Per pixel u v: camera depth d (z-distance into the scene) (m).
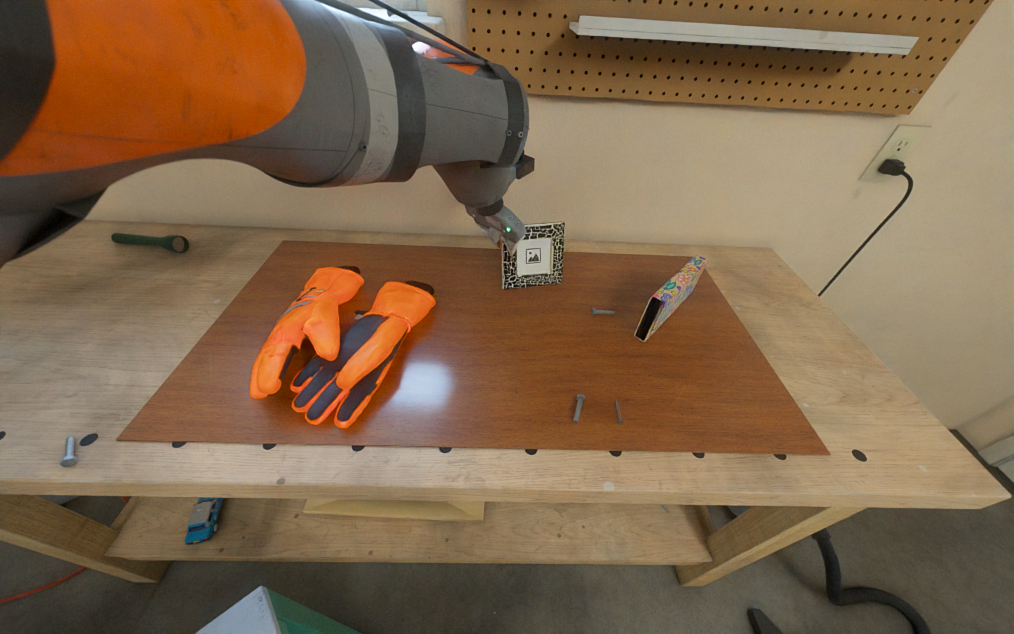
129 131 0.152
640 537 1.000
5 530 0.726
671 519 1.037
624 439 0.519
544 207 0.858
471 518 0.997
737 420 0.551
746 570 1.166
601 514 1.038
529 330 0.669
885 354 1.237
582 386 0.583
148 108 0.149
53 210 0.185
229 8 0.166
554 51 0.629
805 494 0.480
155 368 0.572
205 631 0.414
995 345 1.206
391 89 0.290
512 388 0.573
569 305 0.726
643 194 0.836
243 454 0.479
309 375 0.546
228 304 0.685
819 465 0.507
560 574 1.134
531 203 0.851
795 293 0.796
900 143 0.753
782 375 0.624
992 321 1.127
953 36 0.616
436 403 0.547
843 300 1.065
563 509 1.043
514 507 1.040
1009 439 1.419
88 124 0.140
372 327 0.604
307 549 0.942
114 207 0.856
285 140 0.221
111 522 1.177
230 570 1.101
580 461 0.495
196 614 1.023
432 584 1.100
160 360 0.583
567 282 0.780
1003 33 0.632
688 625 1.058
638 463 0.497
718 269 0.850
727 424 0.545
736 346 0.665
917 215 0.875
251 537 0.955
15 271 0.724
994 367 1.289
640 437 0.522
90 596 1.041
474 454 0.495
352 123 0.266
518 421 0.531
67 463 0.453
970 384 1.360
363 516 1.004
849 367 0.645
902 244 0.932
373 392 0.540
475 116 0.363
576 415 0.533
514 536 0.986
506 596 1.087
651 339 0.667
